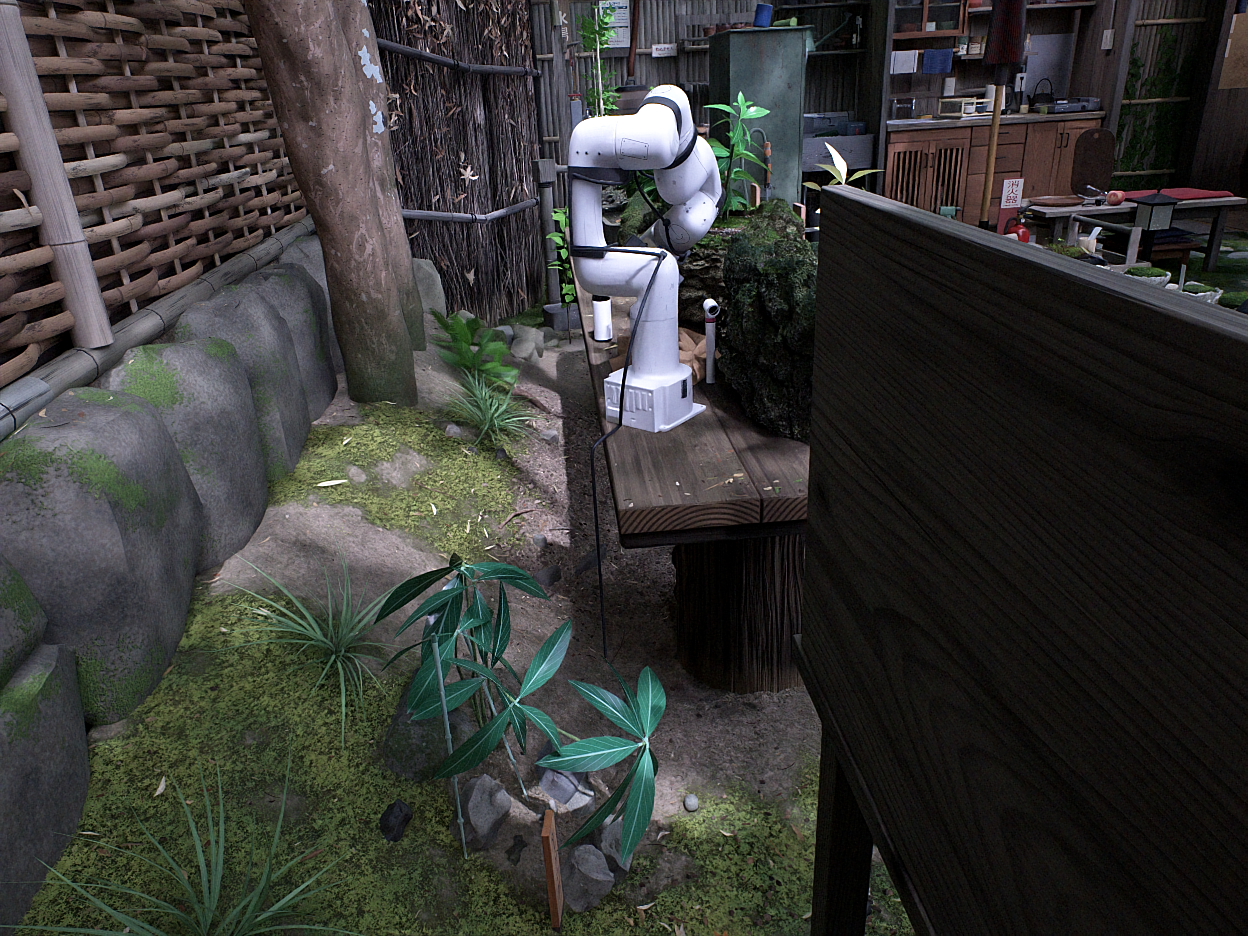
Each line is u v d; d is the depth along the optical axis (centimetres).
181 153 200.8
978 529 43.8
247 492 173.6
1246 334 26.0
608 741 126.9
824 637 73.3
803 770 163.7
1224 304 234.8
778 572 170.8
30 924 94.2
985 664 44.2
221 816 106.6
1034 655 39.4
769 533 123.5
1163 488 29.9
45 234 142.3
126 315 176.8
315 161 201.8
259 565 165.3
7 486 115.3
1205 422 27.7
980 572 44.0
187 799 116.1
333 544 183.7
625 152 131.2
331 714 142.3
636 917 137.2
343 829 124.4
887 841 60.7
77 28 156.7
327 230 214.5
